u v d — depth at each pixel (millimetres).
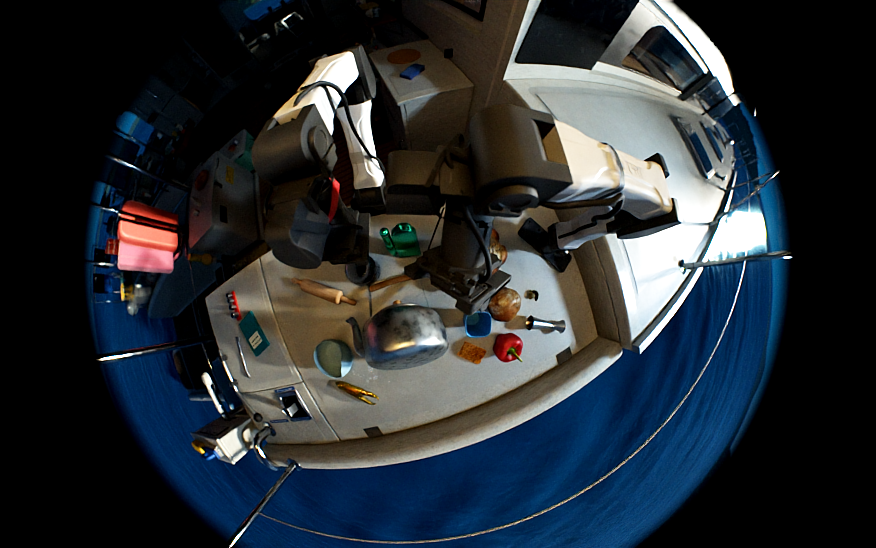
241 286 573
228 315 561
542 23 267
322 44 1589
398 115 814
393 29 987
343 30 1747
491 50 457
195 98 1359
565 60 420
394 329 387
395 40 1108
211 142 1669
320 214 198
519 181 122
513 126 118
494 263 249
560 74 505
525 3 209
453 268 228
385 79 677
